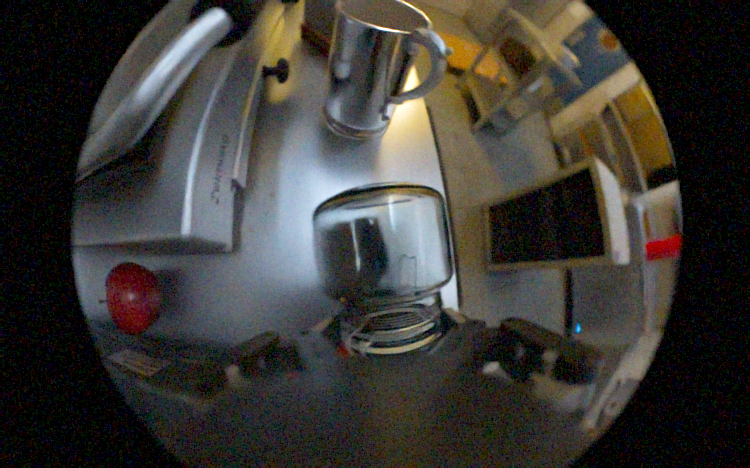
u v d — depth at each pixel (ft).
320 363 0.166
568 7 2.861
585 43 3.321
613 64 2.605
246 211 0.621
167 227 0.269
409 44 0.363
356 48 0.390
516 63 3.292
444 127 4.704
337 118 0.653
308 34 0.747
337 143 0.743
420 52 5.216
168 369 0.279
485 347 0.264
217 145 0.381
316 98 0.758
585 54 3.615
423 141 0.841
